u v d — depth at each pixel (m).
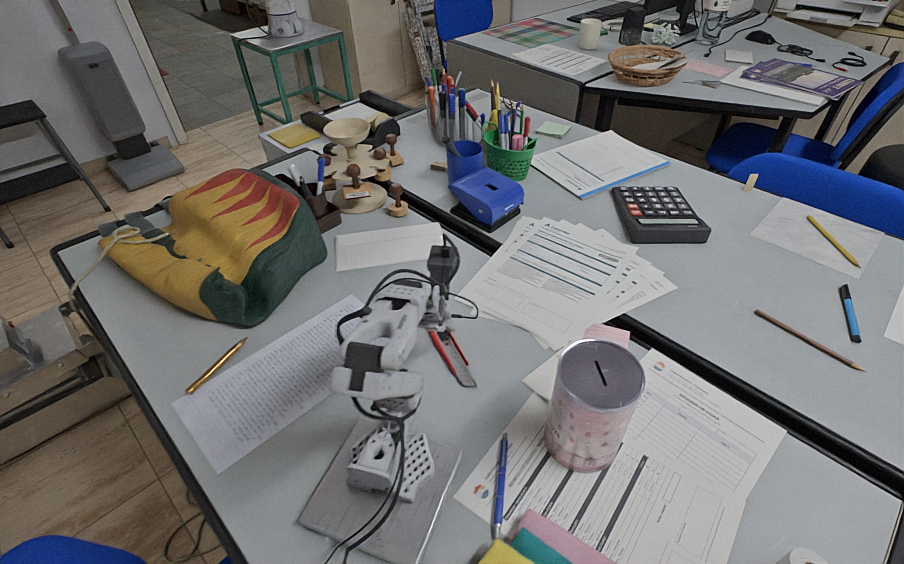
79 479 1.385
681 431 0.667
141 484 1.372
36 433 1.435
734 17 2.219
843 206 1.092
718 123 2.646
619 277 0.899
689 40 1.972
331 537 0.568
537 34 2.046
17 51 2.254
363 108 1.766
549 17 2.248
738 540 0.562
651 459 0.637
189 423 0.687
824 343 0.780
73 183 2.621
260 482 0.622
